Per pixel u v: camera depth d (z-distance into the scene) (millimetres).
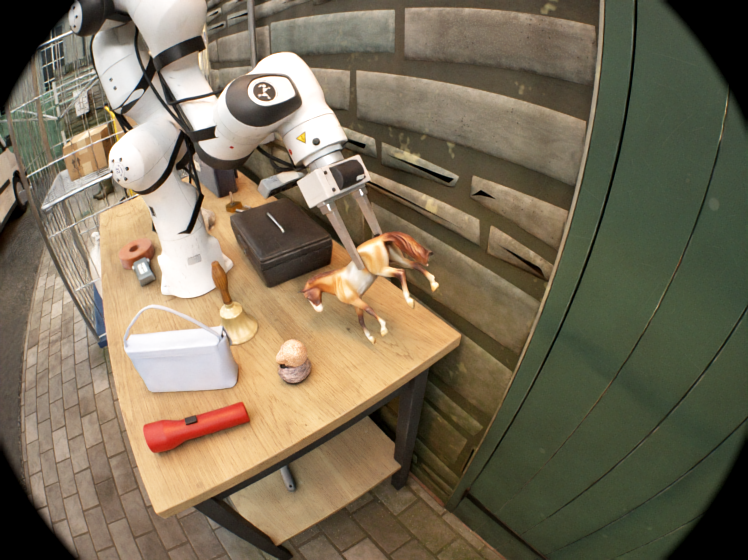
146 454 442
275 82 422
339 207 835
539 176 418
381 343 642
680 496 332
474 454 789
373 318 692
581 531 556
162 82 449
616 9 219
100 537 826
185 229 664
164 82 444
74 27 312
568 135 354
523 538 757
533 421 584
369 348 633
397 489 1143
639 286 345
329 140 487
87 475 1036
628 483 427
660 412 357
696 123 215
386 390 575
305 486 938
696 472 305
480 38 377
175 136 563
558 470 569
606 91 284
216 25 1027
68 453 1093
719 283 251
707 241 253
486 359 640
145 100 514
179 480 417
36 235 2840
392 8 461
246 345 636
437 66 460
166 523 962
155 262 852
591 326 425
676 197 269
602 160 327
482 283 575
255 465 454
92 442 1174
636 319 361
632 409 399
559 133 363
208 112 483
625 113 283
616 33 237
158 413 506
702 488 293
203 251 721
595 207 360
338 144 513
